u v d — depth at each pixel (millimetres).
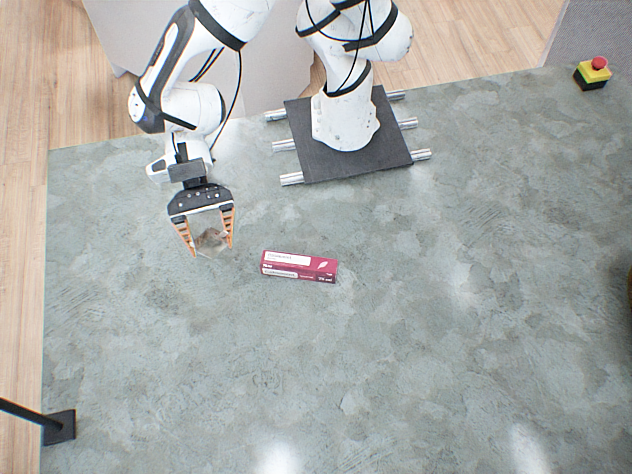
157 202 1333
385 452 1044
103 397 1092
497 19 3031
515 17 3041
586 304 1205
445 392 1103
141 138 1436
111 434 1056
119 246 1269
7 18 2995
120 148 1418
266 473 1023
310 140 1404
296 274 1208
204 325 1172
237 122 1467
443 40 2938
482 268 1249
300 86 2684
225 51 2062
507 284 1228
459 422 1074
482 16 3043
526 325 1179
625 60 2866
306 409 1084
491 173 1388
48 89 2725
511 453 1045
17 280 2186
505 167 1398
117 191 1348
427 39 2941
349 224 1306
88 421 1068
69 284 1218
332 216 1317
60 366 1123
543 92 1535
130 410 1079
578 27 2997
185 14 837
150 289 1214
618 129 1468
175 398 1092
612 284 1231
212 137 1440
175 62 874
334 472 1025
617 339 1164
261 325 1173
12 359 2021
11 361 2017
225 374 1118
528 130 1463
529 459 1040
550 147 1433
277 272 1214
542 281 1233
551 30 2988
